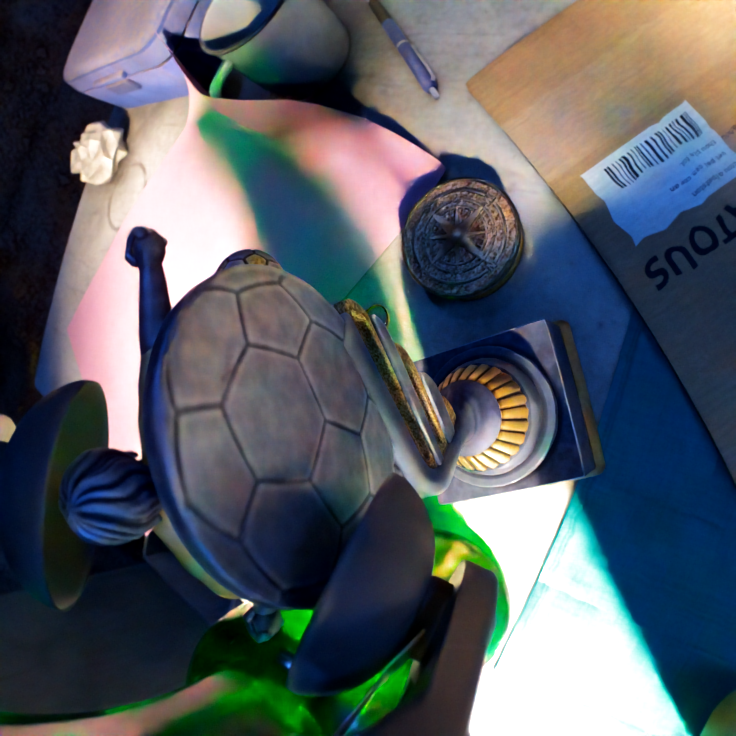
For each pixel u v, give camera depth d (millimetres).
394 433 117
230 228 369
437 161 274
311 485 83
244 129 366
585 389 221
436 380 210
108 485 60
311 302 102
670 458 203
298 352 92
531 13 255
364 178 305
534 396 182
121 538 61
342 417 98
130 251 80
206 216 387
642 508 207
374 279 297
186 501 62
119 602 1005
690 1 199
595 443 213
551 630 222
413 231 266
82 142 440
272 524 73
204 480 65
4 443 67
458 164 274
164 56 344
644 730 188
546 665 220
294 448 82
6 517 54
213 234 379
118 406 433
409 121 294
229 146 382
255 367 80
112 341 448
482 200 247
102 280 472
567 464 184
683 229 203
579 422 200
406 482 74
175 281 400
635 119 217
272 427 79
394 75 304
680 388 203
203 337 73
